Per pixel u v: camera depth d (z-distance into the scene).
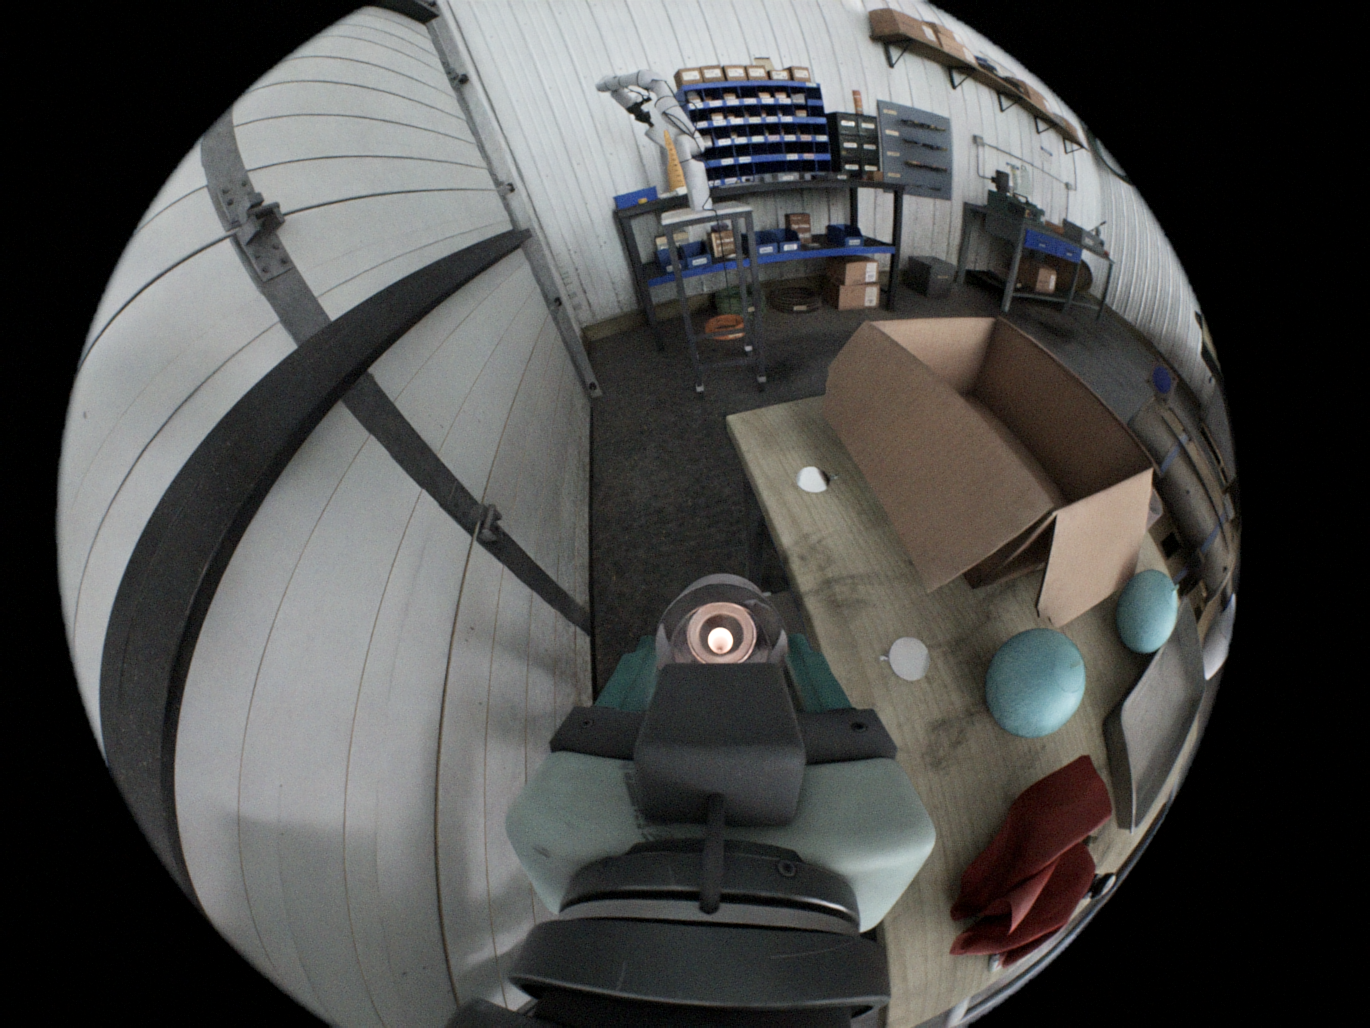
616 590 1.174
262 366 0.214
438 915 0.217
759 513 0.539
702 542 1.201
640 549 1.251
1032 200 1.132
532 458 0.933
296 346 0.258
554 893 0.054
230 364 0.172
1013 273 1.421
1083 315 1.523
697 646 0.182
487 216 0.837
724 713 0.062
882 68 0.717
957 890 0.098
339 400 0.331
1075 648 0.113
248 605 0.186
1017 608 0.199
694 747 0.053
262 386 0.213
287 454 0.248
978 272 1.889
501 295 0.896
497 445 0.755
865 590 0.257
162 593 0.081
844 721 0.079
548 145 1.395
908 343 0.301
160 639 0.072
